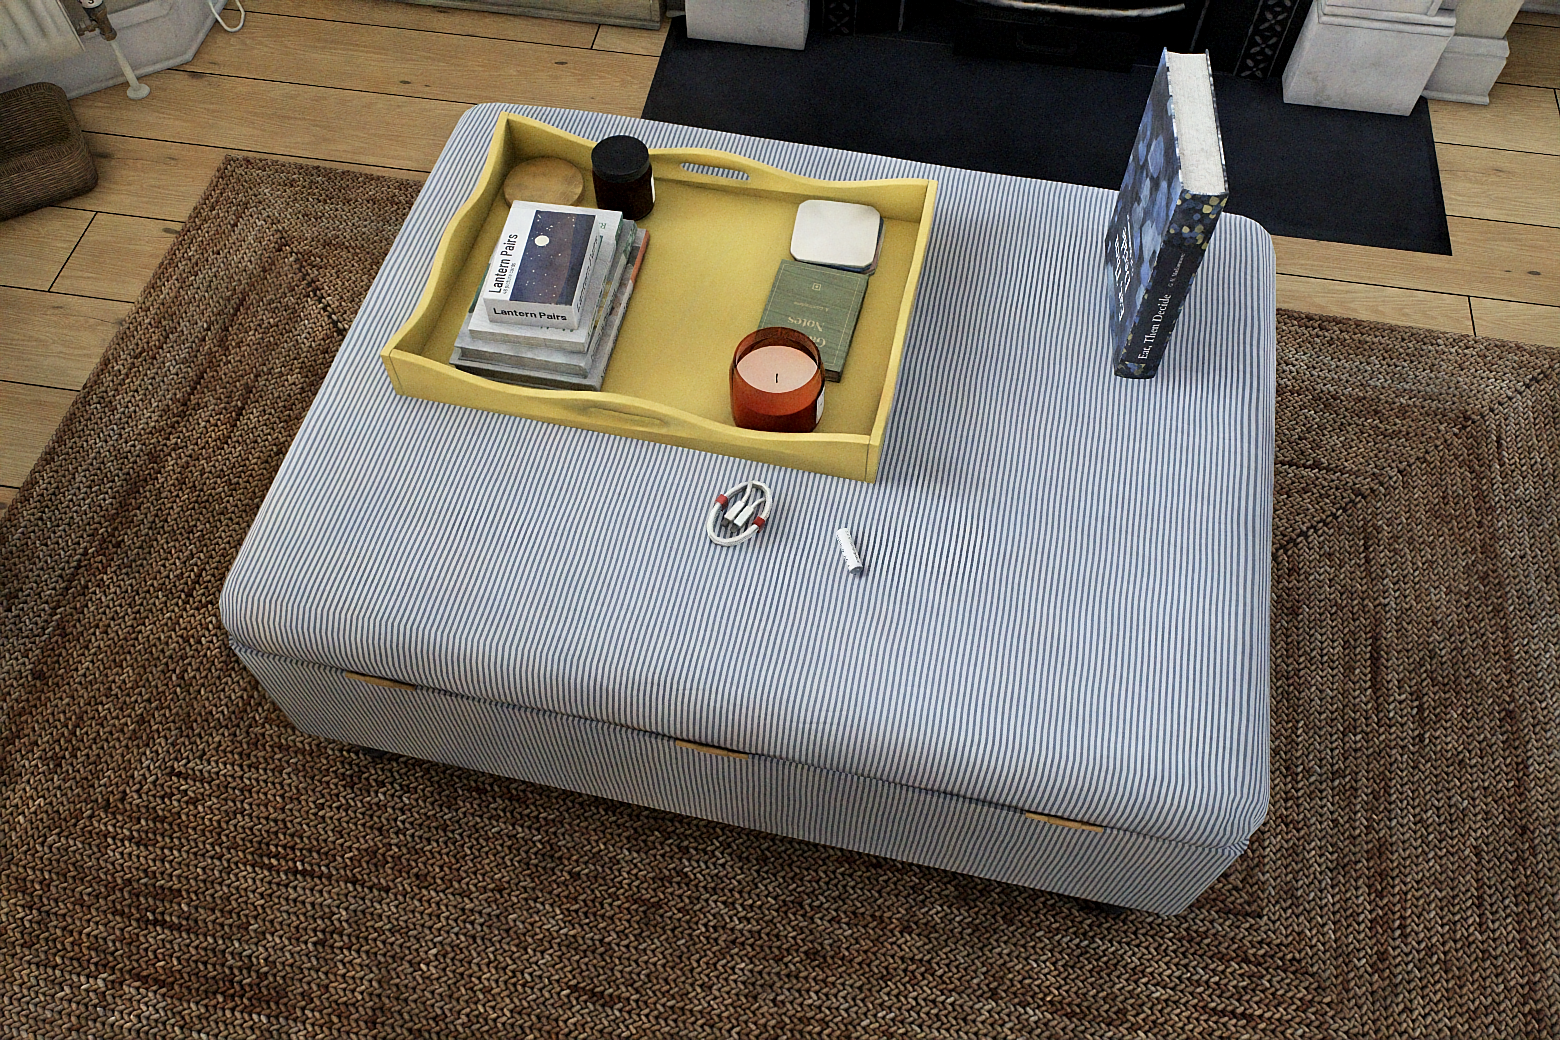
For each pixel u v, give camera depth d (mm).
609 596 1295
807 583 1301
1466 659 1792
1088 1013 1539
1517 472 1961
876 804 1331
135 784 1688
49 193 2225
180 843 1646
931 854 1430
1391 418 2014
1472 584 1858
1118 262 1464
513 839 1647
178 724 1729
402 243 1551
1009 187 1607
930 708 1229
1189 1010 1543
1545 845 1654
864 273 1504
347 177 2285
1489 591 1851
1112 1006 1545
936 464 1383
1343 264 2195
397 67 2454
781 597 1292
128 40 2378
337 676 1359
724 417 1403
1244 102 2399
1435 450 1980
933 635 1271
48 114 2301
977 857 1404
